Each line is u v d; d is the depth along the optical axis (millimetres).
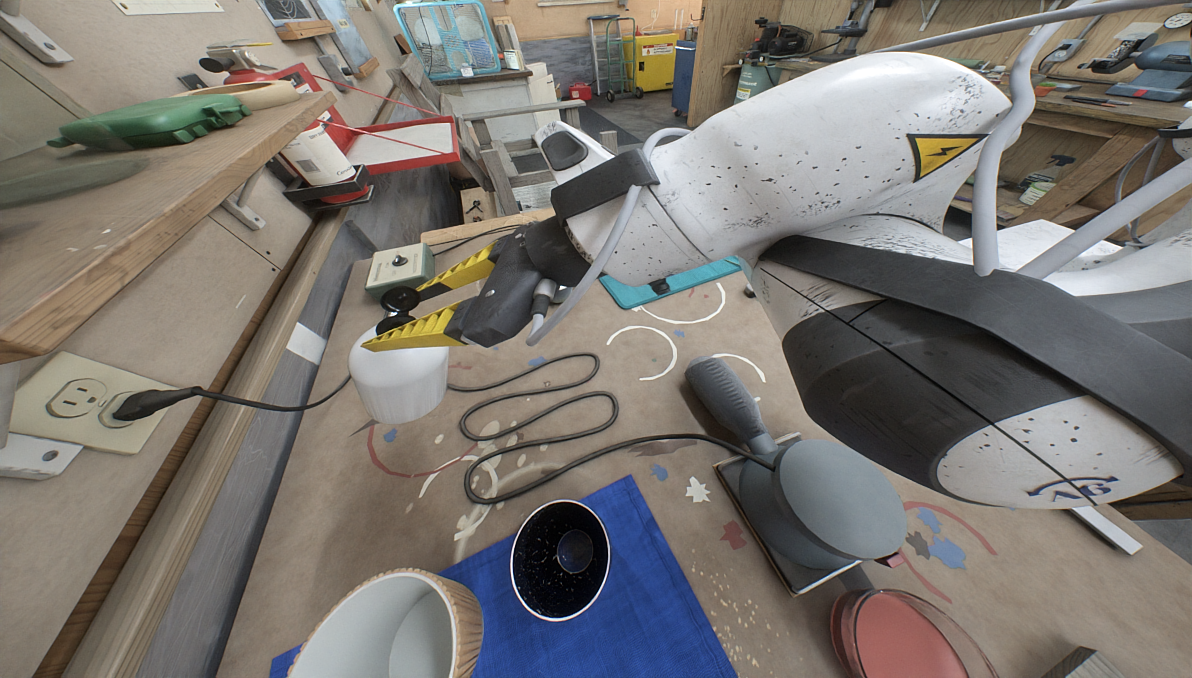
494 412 433
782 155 133
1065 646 259
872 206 149
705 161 149
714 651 265
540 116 3103
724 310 553
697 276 617
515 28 4253
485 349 514
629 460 380
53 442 249
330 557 325
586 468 375
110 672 224
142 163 258
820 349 120
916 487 346
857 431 110
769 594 290
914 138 123
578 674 259
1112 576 288
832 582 294
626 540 322
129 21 451
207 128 320
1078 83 1564
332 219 713
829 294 133
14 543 225
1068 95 1379
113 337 314
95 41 398
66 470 258
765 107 143
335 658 233
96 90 379
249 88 442
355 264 708
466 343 198
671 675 257
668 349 497
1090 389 80
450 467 383
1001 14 1811
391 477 378
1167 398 77
